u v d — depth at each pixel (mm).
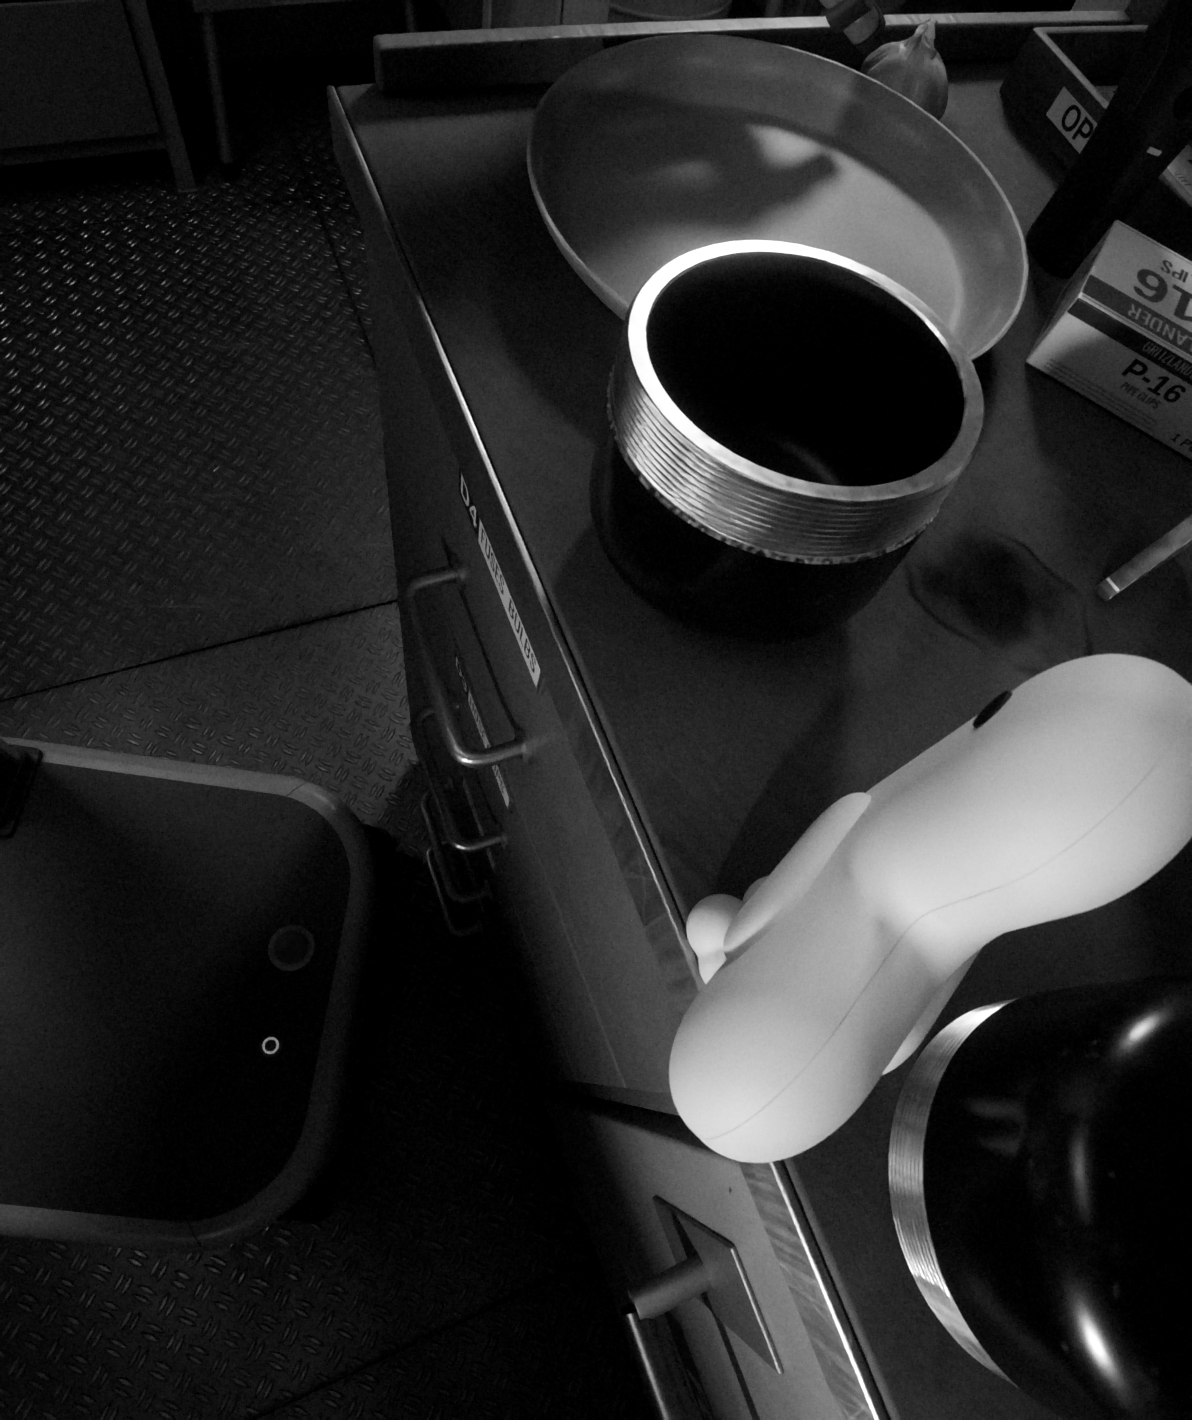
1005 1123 195
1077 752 143
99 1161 755
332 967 855
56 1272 922
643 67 407
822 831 212
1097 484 370
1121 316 357
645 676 295
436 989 1109
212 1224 751
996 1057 215
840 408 300
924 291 394
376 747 1227
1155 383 367
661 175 396
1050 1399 189
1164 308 365
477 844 584
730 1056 175
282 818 906
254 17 1726
